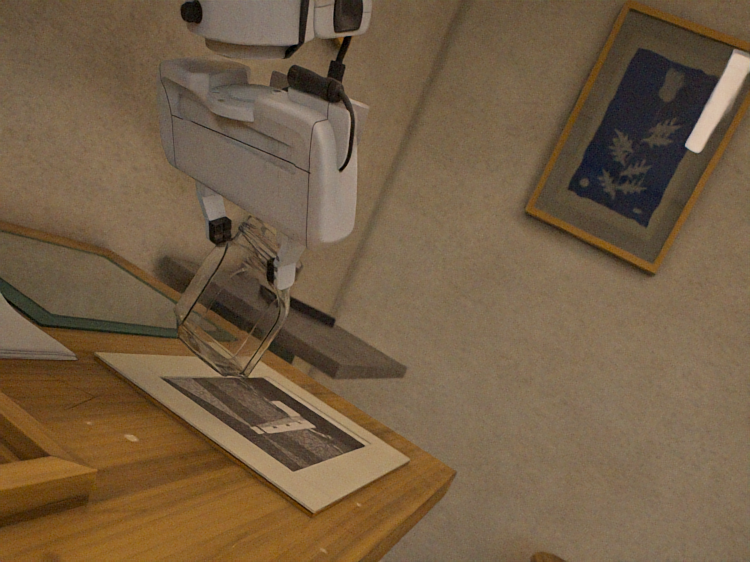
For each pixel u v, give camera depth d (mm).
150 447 464
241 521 430
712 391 1731
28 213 941
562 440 1924
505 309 1949
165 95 467
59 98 891
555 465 1943
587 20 1747
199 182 494
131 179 1087
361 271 2139
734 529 1750
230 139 435
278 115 385
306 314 1482
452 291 2013
